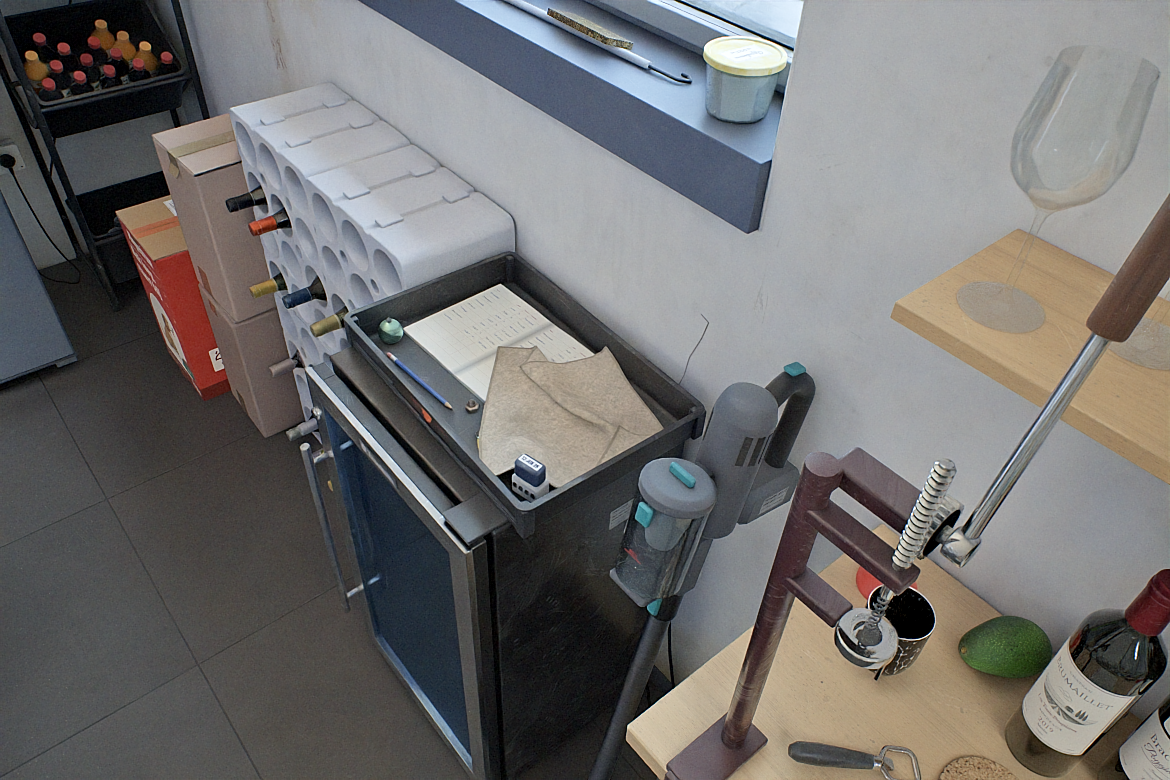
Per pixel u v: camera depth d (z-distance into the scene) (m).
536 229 1.554
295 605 2.077
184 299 2.344
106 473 2.353
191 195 1.999
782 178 1.064
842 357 1.109
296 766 1.799
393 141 1.774
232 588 2.105
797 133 1.018
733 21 1.237
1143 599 0.765
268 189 1.877
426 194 1.626
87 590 2.085
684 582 1.177
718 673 0.998
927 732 0.956
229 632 2.018
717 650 1.675
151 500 2.292
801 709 0.970
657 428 1.358
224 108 2.667
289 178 1.772
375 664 1.973
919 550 0.607
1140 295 0.504
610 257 1.413
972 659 0.983
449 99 1.602
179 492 2.315
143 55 2.570
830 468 0.637
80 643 1.983
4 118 2.697
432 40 1.524
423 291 1.519
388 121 1.834
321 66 1.982
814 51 0.954
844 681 0.997
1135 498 0.878
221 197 1.986
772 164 1.065
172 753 1.808
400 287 1.596
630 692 1.358
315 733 1.851
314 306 1.970
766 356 1.220
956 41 0.828
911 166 0.920
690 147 1.137
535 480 1.202
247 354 2.269
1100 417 0.659
